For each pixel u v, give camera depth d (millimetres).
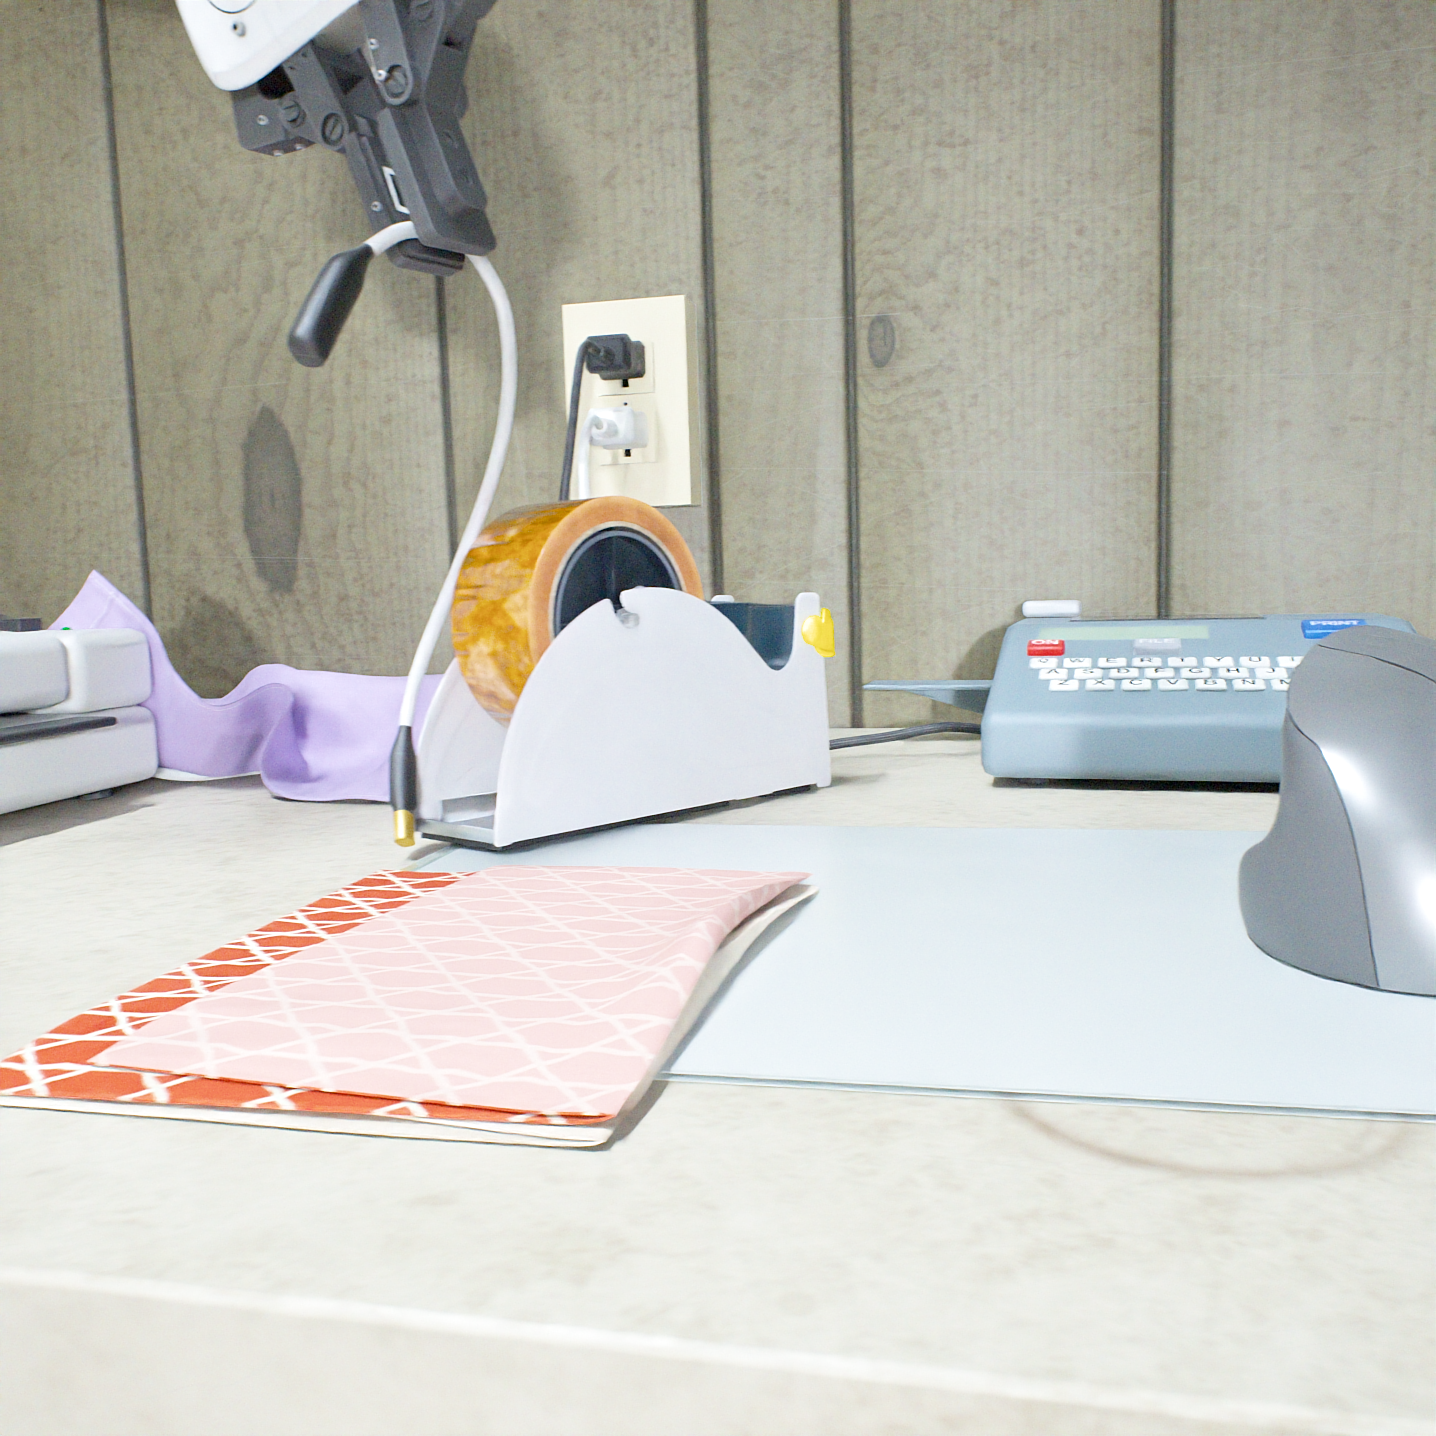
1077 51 694
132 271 836
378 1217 185
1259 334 689
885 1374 147
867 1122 213
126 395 849
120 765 570
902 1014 258
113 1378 172
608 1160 202
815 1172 195
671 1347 153
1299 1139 202
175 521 850
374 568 822
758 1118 216
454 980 274
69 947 334
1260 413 693
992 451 727
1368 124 666
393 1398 162
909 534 742
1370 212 670
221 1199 192
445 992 266
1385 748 269
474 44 768
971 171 713
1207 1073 223
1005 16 700
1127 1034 243
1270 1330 152
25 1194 196
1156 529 713
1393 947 259
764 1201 187
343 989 270
